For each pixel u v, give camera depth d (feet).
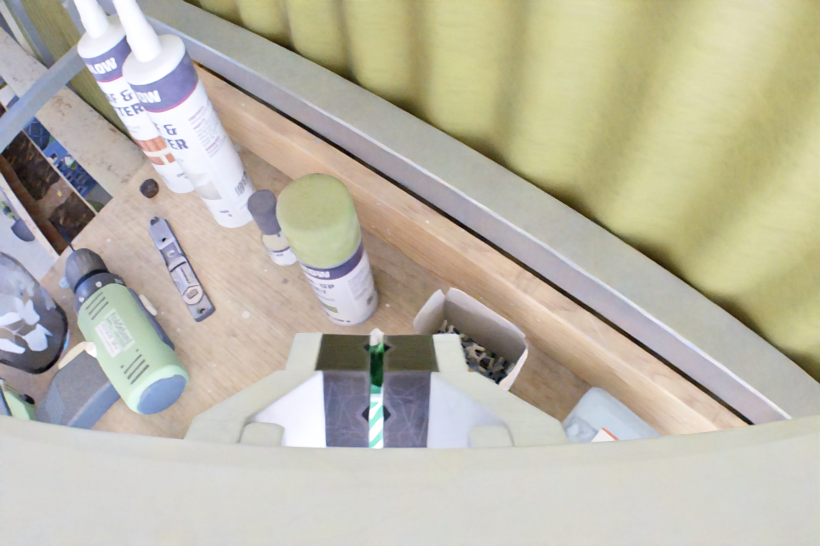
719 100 0.807
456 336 0.349
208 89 1.695
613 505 0.167
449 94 1.281
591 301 1.261
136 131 1.528
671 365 1.610
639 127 0.952
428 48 1.180
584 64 0.964
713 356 1.087
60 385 1.397
